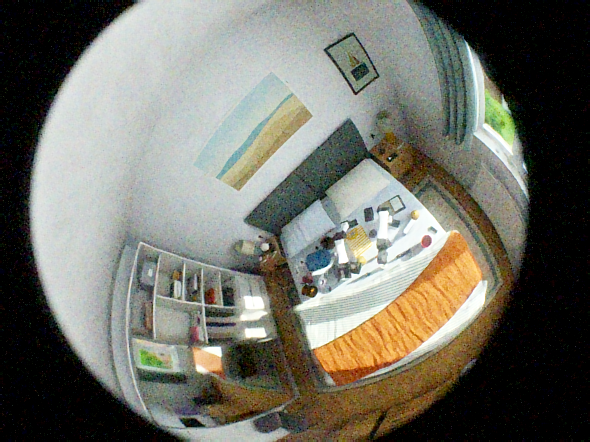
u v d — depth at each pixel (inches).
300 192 70.07
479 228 26.31
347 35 27.33
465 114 15.48
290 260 73.01
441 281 24.66
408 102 43.50
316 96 45.08
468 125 15.30
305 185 68.34
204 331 54.57
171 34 8.50
